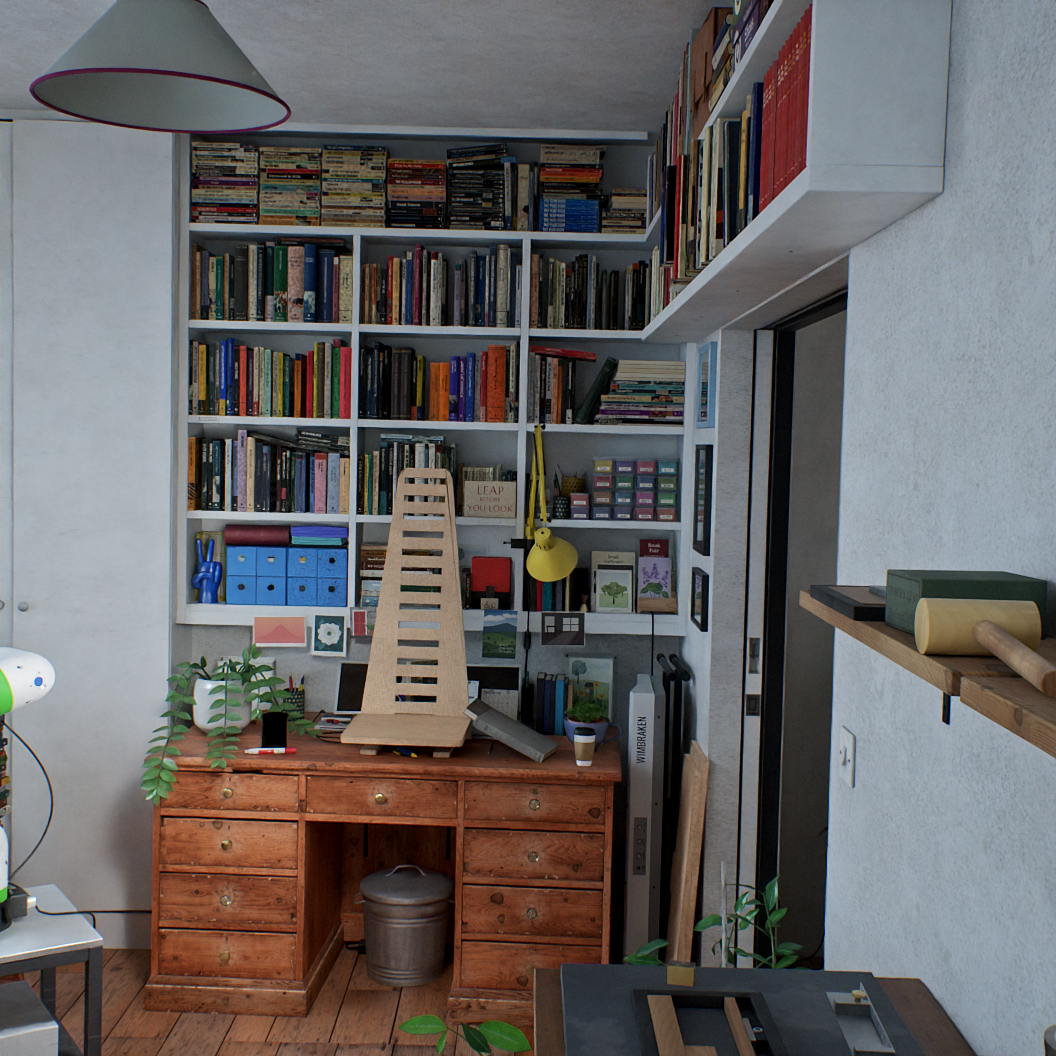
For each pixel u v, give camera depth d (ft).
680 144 11.578
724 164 8.682
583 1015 5.459
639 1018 5.317
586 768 13.243
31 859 14.913
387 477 15.175
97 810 14.925
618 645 15.871
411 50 11.966
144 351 14.671
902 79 6.017
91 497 14.726
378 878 14.462
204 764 13.305
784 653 13.197
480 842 13.257
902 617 4.672
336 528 15.123
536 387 15.010
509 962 13.305
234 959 13.466
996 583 4.533
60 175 14.514
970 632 4.074
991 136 5.440
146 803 14.953
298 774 14.386
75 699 14.841
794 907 15.287
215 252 15.605
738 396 13.038
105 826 14.941
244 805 13.375
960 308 5.766
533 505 14.912
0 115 14.557
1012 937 5.003
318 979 13.946
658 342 15.457
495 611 15.094
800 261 8.325
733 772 13.244
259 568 15.104
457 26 11.247
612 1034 5.292
